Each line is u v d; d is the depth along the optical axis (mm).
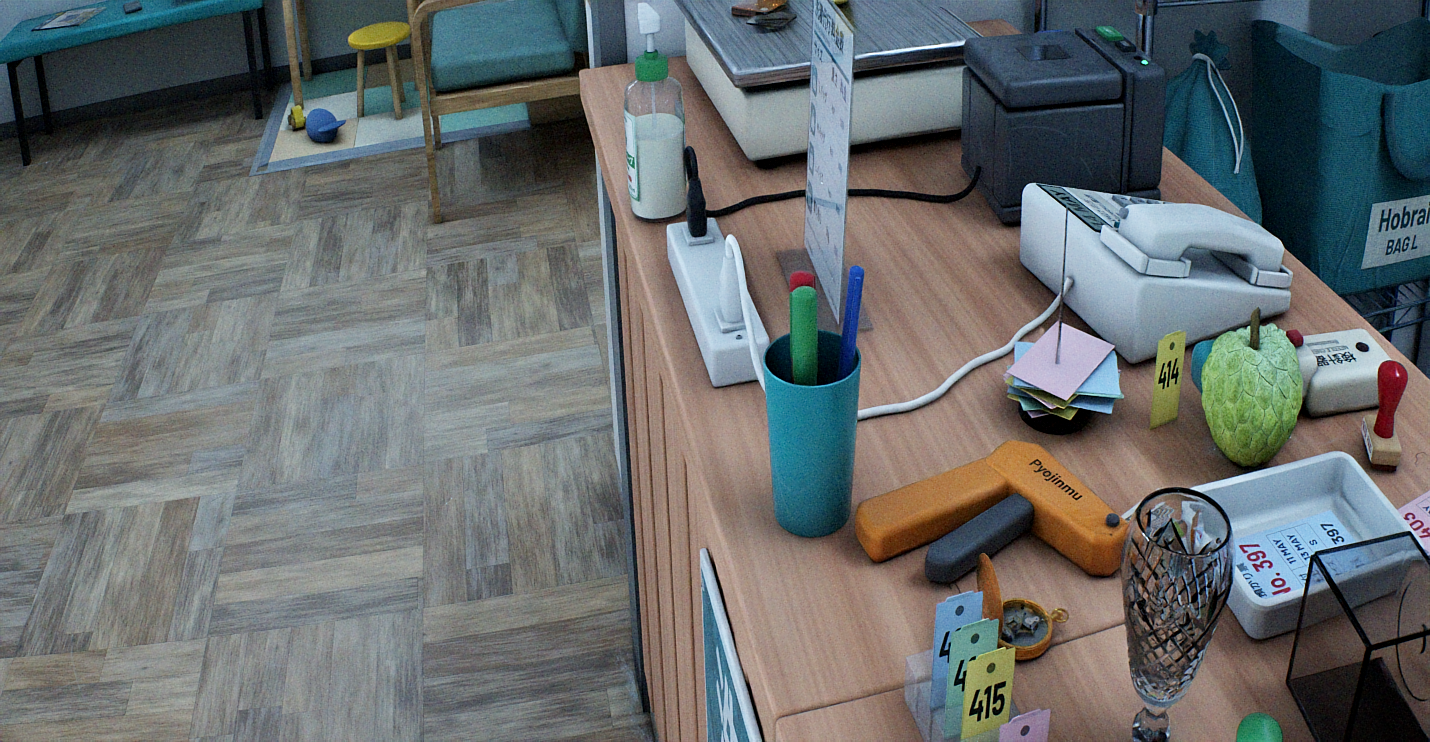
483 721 2088
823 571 806
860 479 886
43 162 4721
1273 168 1810
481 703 2125
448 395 2993
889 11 1445
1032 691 693
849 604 776
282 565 2475
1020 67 1184
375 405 2977
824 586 793
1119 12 1830
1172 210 974
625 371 1841
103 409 3039
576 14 3754
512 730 2066
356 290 3500
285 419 2949
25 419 3018
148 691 2164
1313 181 1682
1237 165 1651
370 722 2094
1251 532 775
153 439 2906
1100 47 1225
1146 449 877
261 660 2235
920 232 1209
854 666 730
